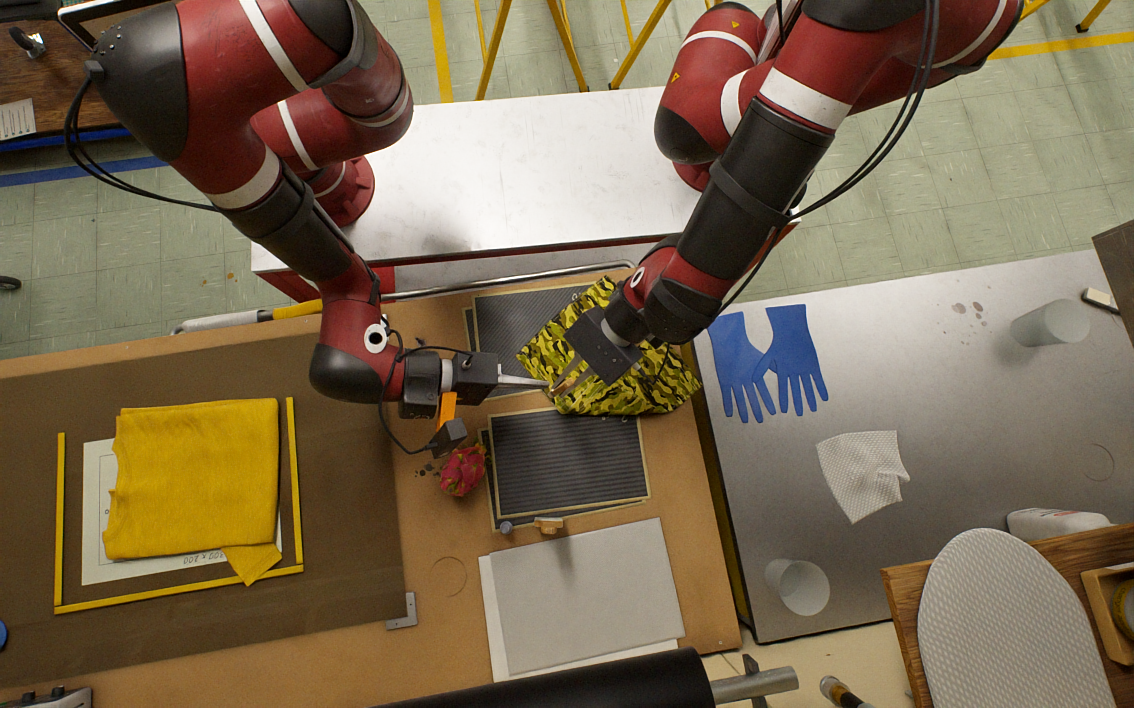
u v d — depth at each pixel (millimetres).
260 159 623
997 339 1207
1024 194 2283
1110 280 464
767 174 587
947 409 1172
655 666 668
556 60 2357
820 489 1130
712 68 899
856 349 1194
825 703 821
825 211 2243
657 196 1267
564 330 1182
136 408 1111
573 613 1065
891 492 1114
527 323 1185
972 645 677
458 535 1093
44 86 2048
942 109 2357
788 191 601
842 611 1082
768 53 822
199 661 1034
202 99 520
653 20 1983
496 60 2349
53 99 2038
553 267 1824
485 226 1240
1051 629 683
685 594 1081
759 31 929
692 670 657
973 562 700
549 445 1133
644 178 1275
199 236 2151
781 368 1178
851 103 557
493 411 1145
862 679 876
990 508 1131
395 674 1038
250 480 1085
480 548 1089
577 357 974
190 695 1022
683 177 1268
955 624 682
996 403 1177
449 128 1289
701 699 637
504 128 1293
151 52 491
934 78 620
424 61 2339
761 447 1145
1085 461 1156
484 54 2119
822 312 1209
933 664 674
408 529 1093
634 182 1273
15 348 2041
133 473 1087
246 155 603
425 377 853
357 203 1233
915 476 1140
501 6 1826
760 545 1104
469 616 1062
